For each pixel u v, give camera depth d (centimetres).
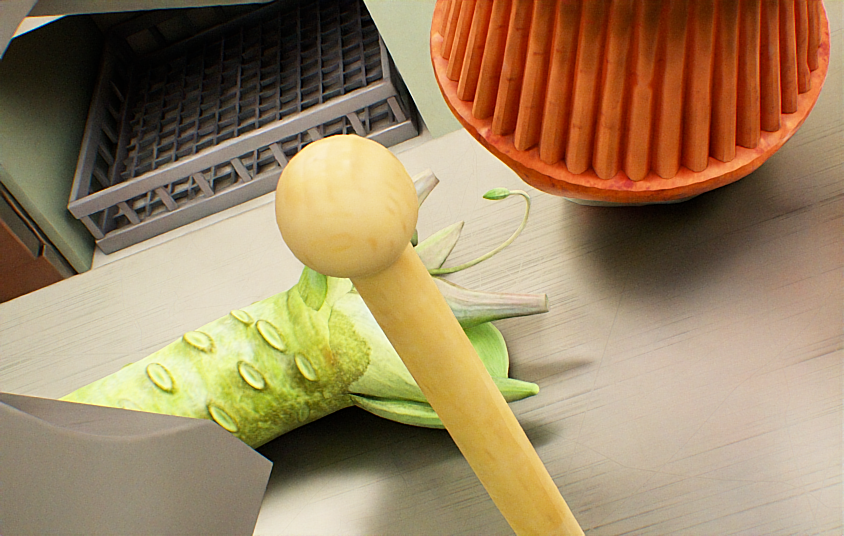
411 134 169.4
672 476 20.2
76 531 12.9
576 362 22.7
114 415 15.4
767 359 21.1
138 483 13.9
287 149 177.8
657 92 20.4
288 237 10.3
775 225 23.2
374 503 22.2
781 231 23.0
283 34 205.4
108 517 13.4
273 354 22.4
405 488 22.2
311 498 22.9
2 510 11.9
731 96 20.6
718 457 20.1
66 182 180.1
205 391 22.5
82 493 12.9
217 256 29.5
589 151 21.6
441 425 22.2
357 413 24.0
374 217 10.0
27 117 175.4
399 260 10.7
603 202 23.9
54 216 173.0
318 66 190.7
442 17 23.3
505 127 22.2
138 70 213.4
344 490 22.7
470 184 27.6
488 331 23.3
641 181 21.7
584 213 25.5
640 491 20.2
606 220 25.1
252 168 179.2
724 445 20.2
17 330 30.6
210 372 22.5
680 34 19.4
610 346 22.7
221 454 15.9
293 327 22.3
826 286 21.7
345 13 199.5
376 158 10.2
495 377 21.6
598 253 24.5
